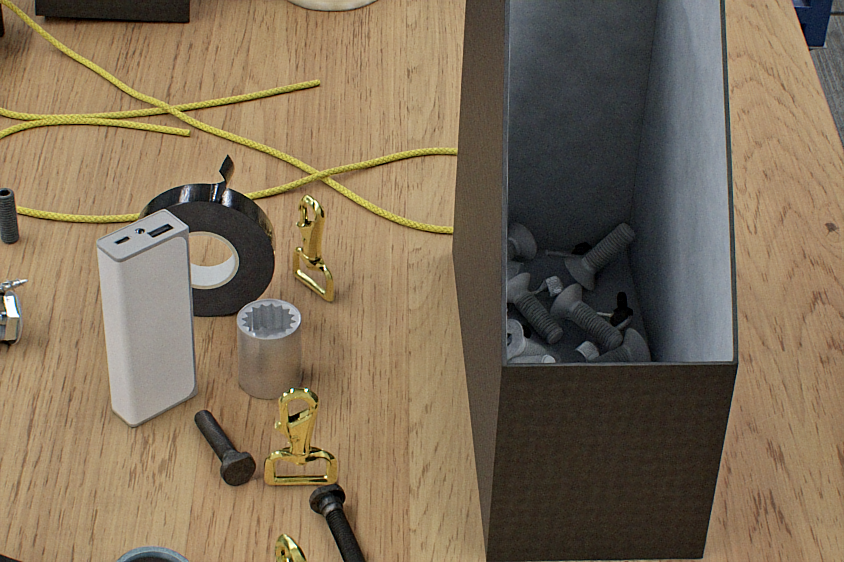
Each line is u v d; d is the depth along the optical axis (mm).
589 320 990
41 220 1086
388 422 956
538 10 976
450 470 929
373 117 1188
